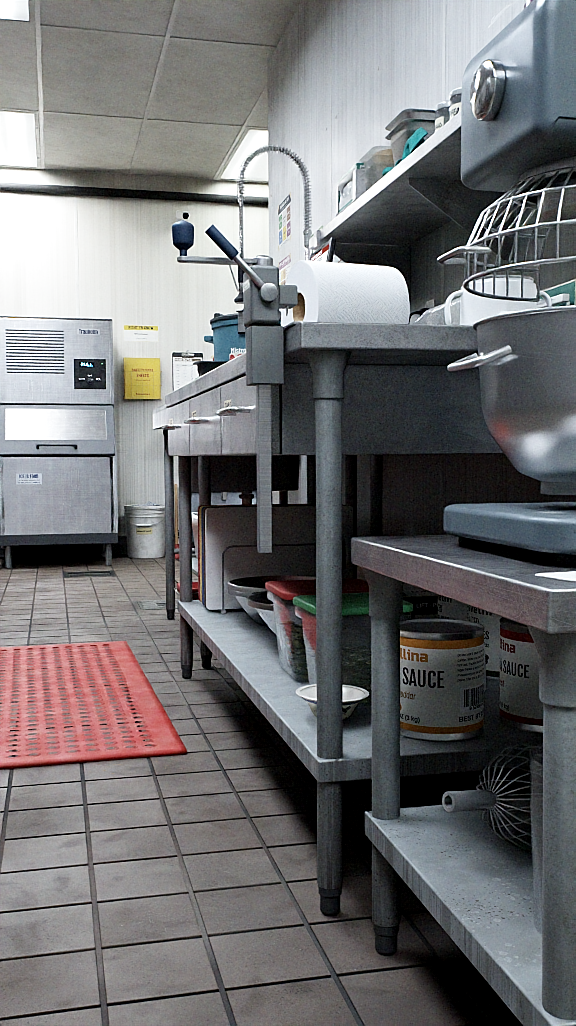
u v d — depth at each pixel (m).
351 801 2.108
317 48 4.314
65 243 7.265
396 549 1.275
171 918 1.582
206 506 3.125
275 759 2.401
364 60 3.687
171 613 4.470
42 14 4.714
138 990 1.372
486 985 1.382
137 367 7.377
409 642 1.671
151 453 7.490
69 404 6.754
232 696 3.032
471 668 1.667
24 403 6.678
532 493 2.458
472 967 1.430
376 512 3.384
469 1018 1.301
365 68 3.677
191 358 7.507
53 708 2.856
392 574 1.288
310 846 1.868
